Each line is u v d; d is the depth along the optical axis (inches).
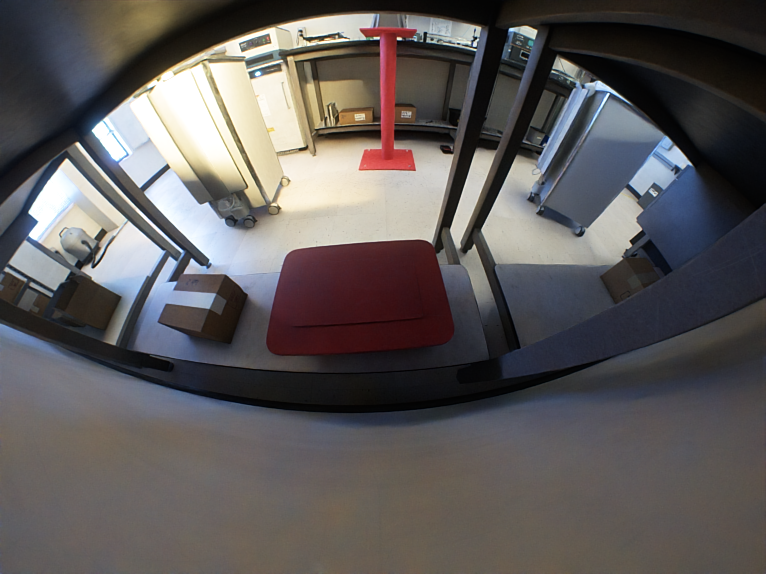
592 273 25.48
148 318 17.57
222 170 24.53
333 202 43.12
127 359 13.09
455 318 20.63
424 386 23.78
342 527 2.11
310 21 31.64
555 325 20.37
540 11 3.93
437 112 67.12
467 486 3.30
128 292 19.36
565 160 33.08
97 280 27.97
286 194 45.52
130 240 38.06
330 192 45.50
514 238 39.43
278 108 44.85
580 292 23.22
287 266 16.12
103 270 30.35
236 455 4.37
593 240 42.96
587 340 6.36
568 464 2.83
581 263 37.24
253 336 18.32
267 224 39.05
